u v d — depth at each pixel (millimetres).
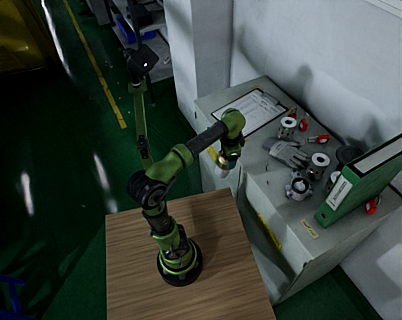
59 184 2224
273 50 1424
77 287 1735
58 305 1674
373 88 996
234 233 1123
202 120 1423
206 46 1701
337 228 971
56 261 1840
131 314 952
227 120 751
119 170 2294
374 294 1447
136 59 853
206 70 1832
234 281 1009
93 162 2355
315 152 1185
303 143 1219
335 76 1129
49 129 2618
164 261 934
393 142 811
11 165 2359
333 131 1257
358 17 944
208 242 1103
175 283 969
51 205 2106
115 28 3200
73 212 2063
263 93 1416
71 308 1662
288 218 999
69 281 1759
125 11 2395
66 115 2734
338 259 1408
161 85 2993
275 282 1365
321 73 1190
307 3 1114
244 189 1255
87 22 3953
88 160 2370
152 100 2721
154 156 2378
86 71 3195
